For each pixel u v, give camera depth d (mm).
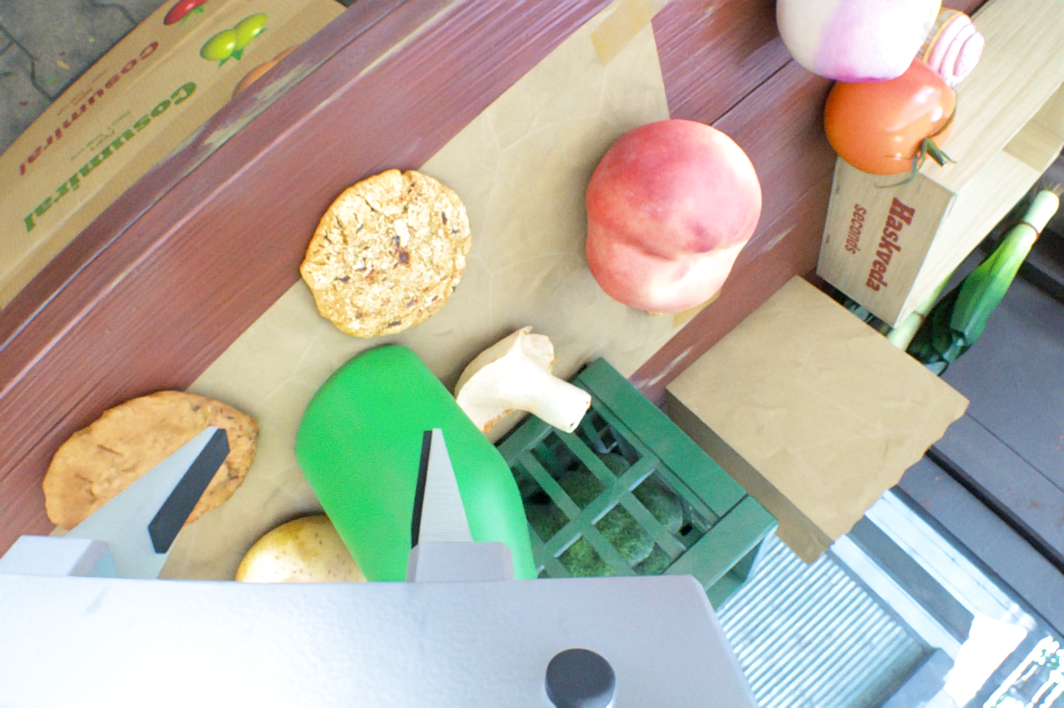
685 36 275
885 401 511
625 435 394
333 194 220
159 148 591
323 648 52
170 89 656
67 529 229
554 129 266
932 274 578
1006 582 624
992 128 399
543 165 277
